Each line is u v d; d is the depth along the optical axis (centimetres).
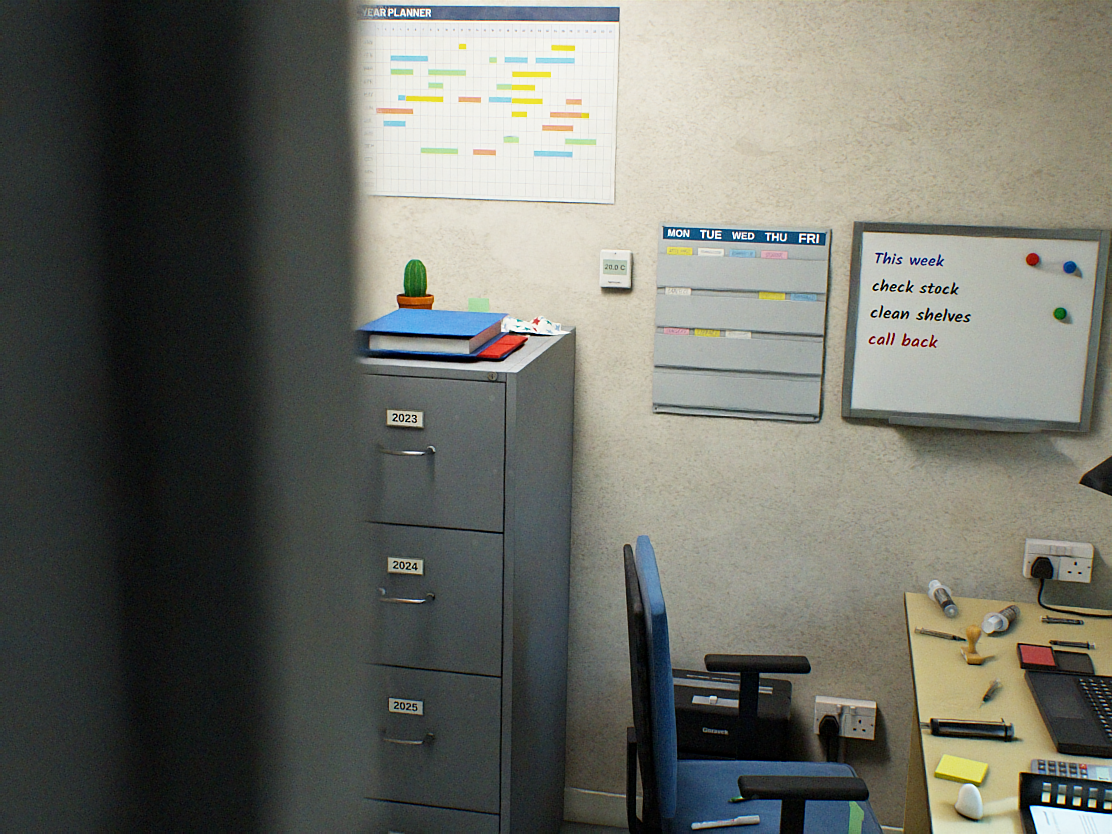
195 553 10.8
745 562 338.0
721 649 344.0
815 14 308.0
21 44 9.1
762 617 340.0
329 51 11.2
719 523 337.3
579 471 341.8
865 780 343.4
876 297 317.0
